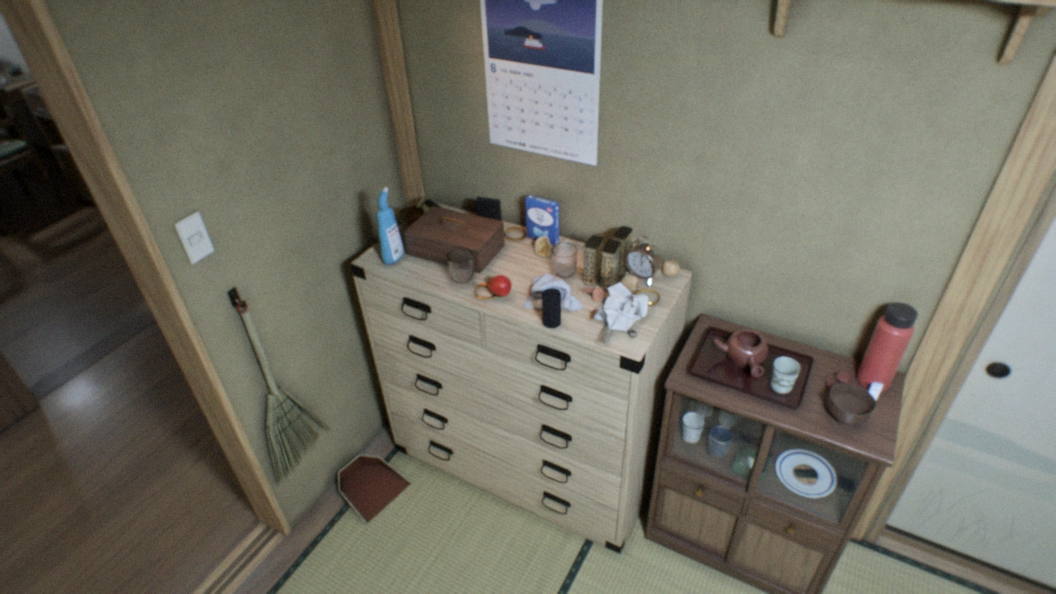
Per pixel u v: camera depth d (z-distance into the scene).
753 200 1.717
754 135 1.618
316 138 1.905
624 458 1.894
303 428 2.169
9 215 4.152
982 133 1.375
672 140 1.733
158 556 2.249
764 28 1.468
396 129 2.187
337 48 1.878
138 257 1.578
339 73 1.913
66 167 4.073
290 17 1.704
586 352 1.716
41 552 2.272
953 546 2.146
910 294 1.653
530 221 2.049
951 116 1.385
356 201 2.137
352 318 2.292
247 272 1.818
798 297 1.816
